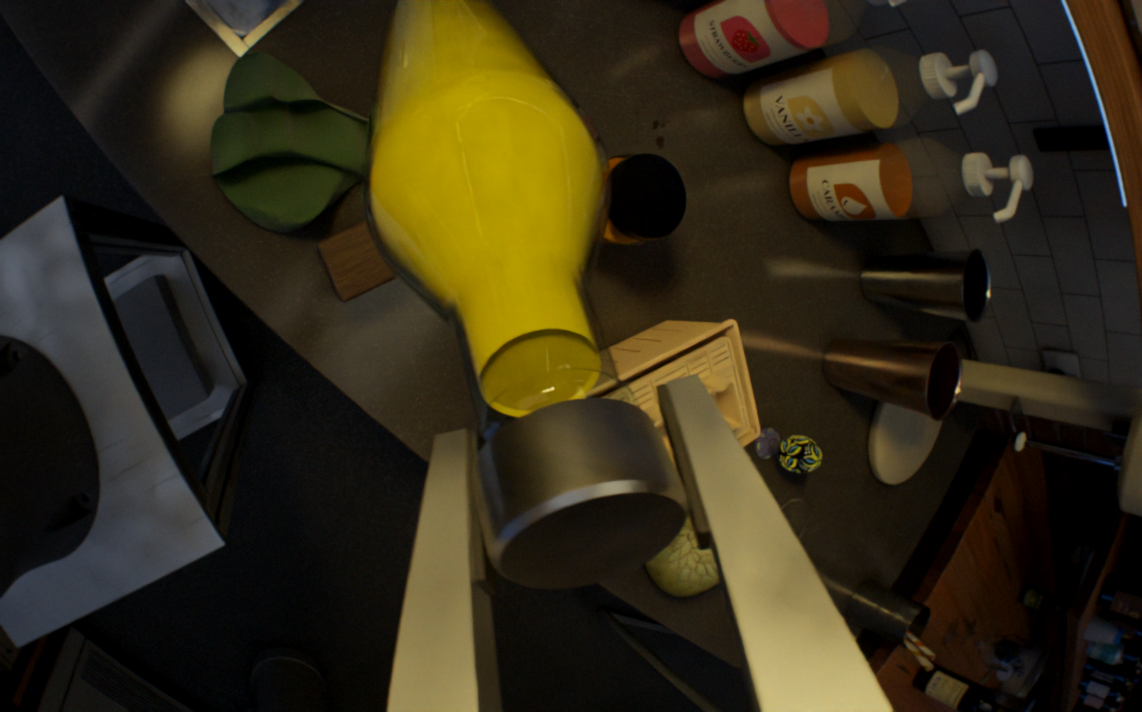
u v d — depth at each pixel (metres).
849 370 0.690
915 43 0.580
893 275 0.701
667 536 0.095
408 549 1.443
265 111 0.429
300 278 0.471
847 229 0.740
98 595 0.433
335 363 0.489
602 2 0.563
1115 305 0.584
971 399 0.772
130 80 0.381
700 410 0.106
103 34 0.359
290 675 1.193
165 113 0.401
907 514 0.884
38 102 0.920
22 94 0.891
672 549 0.576
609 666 1.750
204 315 1.065
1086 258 0.586
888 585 0.891
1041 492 1.049
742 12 0.504
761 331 0.684
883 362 0.640
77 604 0.419
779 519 0.086
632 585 0.641
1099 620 0.776
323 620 1.352
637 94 0.589
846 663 0.066
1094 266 0.581
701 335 0.523
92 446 0.429
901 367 0.613
